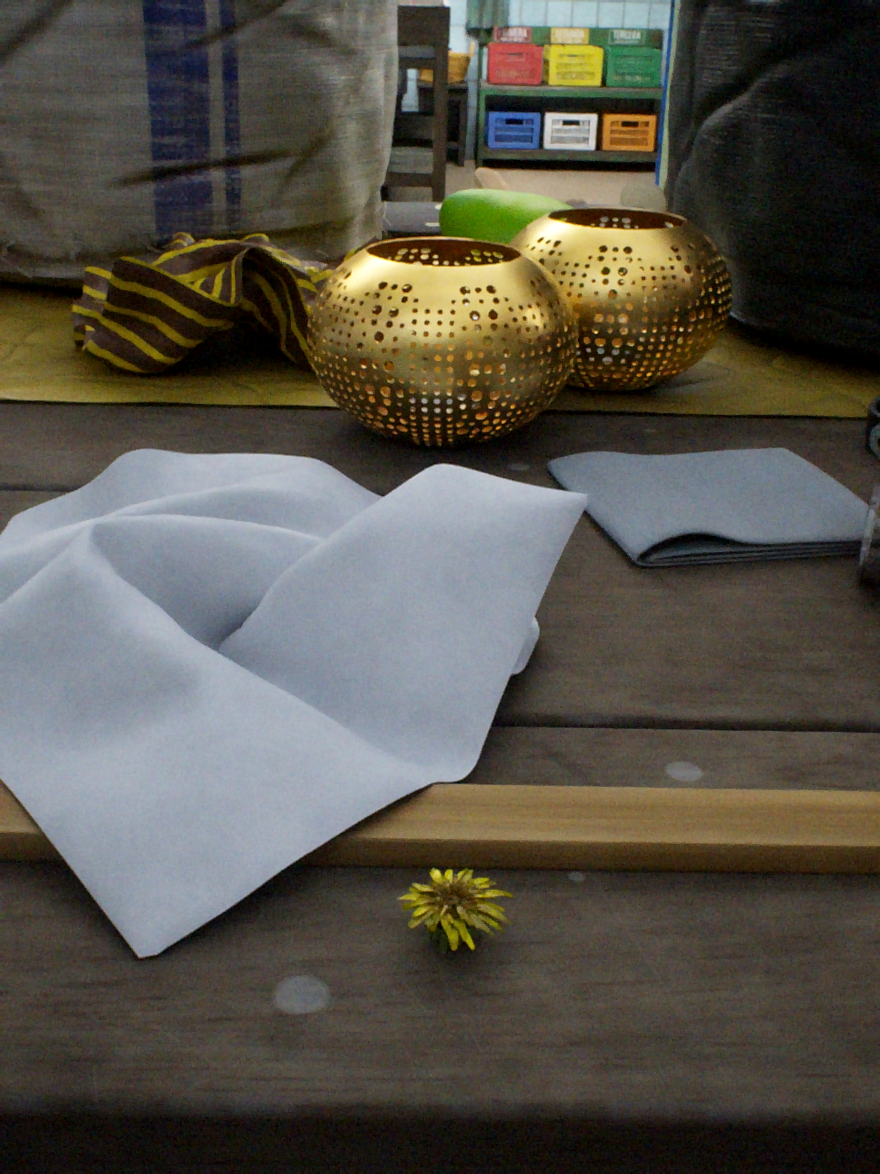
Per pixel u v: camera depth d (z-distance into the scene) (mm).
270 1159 297
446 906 333
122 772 373
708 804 384
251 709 387
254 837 356
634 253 731
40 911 349
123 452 681
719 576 556
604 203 6748
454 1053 307
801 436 729
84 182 917
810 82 785
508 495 456
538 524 446
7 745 396
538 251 750
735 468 656
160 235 942
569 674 475
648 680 472
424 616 433
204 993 323
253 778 369
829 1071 304
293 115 953
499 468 671
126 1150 296
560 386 684
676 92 953
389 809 378
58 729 397
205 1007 319
